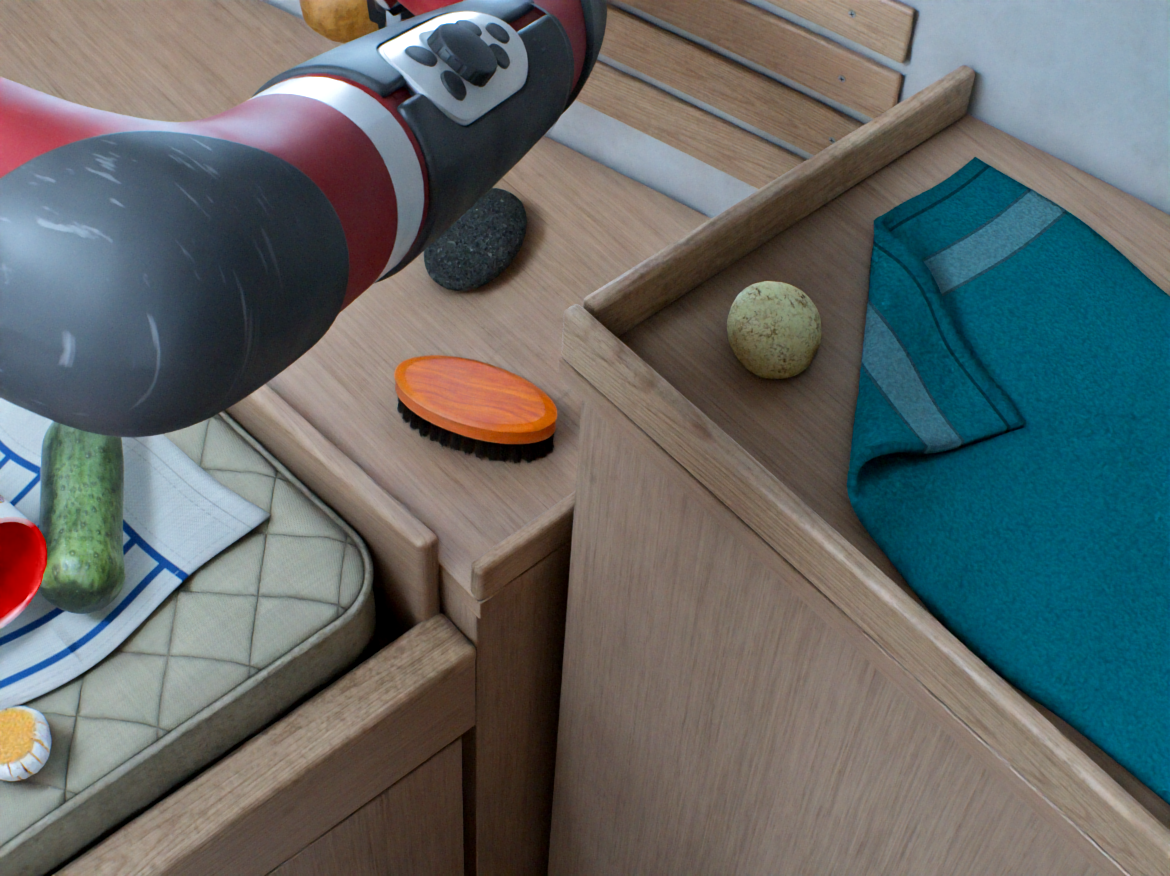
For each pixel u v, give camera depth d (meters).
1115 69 1.127
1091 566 0.998
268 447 1.295
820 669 1.044
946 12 1.176
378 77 0.741
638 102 1.389
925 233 1.139
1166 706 0.946
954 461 1.036
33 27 1.541
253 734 1.216
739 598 1.074
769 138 1.347
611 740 1.329
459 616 1.257
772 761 1.149
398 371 1.284
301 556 1.219
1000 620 0.974
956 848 1.028
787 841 1.193
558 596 1.301
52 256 0.596
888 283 1.086
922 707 0.964
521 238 1.381
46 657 1.155
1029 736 0.900
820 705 1.065
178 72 1.510
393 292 1.374
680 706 1.210
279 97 0.710
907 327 1.072
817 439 1.048
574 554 1.214
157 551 1.208
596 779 1.390
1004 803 0.965
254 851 1.229
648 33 1.334
